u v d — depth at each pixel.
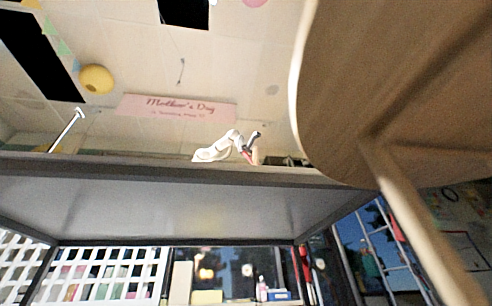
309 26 0.236
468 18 0.234
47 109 2.912
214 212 0.979
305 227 1.247
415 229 0.284
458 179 0.572
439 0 0.219
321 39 0.247
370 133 0.392
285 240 1.495
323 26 0.235
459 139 0.421
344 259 2.748
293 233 1.351
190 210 0.946
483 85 0.312
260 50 2.333
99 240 1.301
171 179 0.630
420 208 0.293
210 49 2.310
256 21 2.096
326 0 0.215
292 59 2.444
